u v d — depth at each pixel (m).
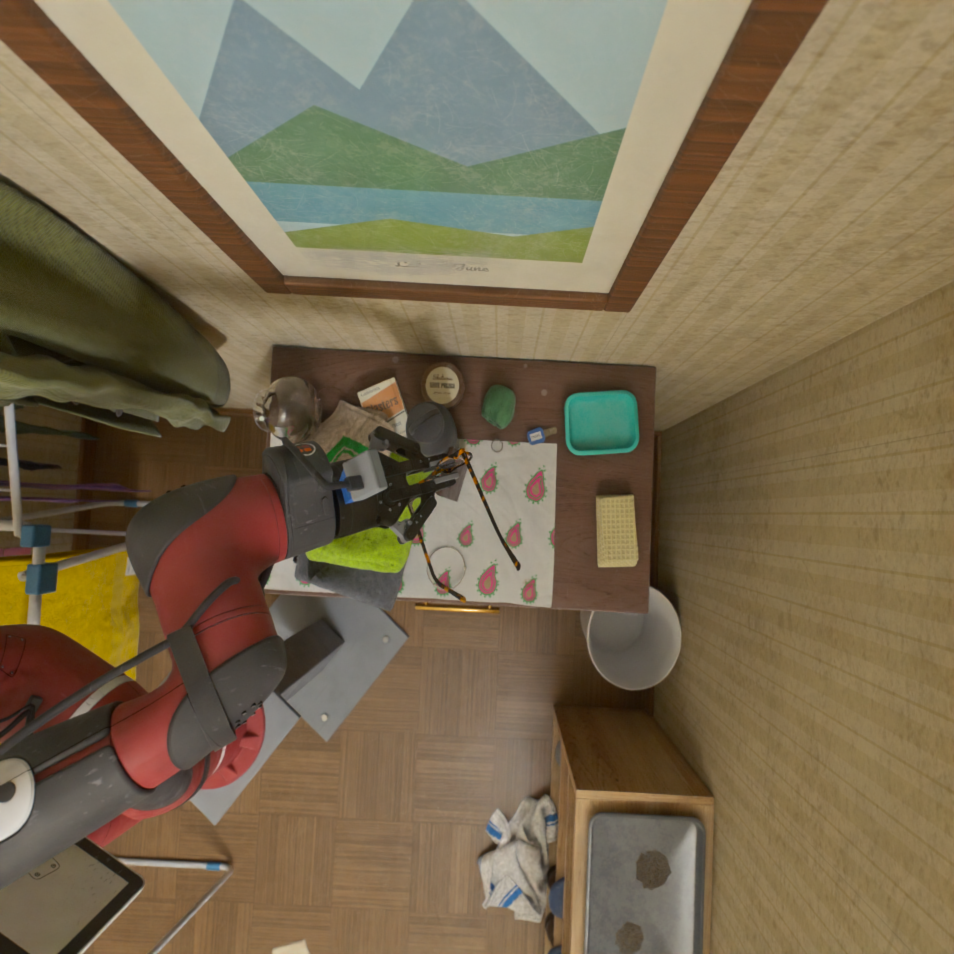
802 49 0.343
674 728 1.547
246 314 0.887
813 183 0.475
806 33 0.304
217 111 0.407
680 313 0.784
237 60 0.359
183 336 0.813
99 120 0.406
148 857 1.784
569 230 0.548
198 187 0.498
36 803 0.421
